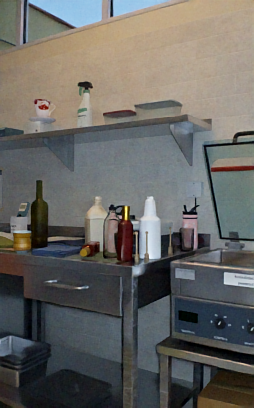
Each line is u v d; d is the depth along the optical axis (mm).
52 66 2541
